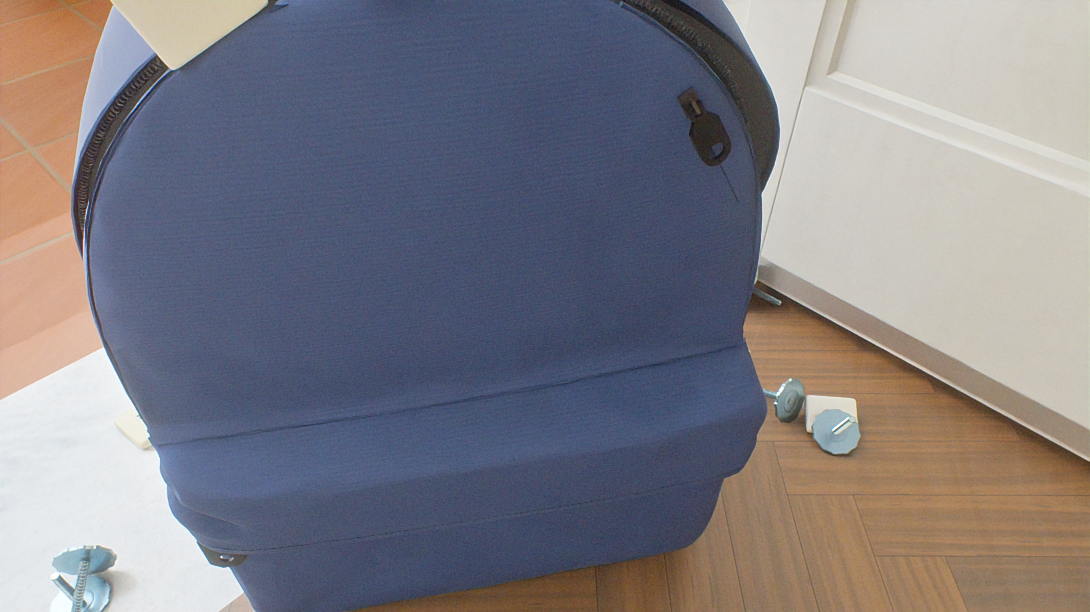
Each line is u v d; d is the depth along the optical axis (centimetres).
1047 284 53.7
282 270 30.9
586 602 51.8
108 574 53.4
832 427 61.0
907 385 65.7
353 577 47.1
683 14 29.1
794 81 59.7
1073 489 58.3
